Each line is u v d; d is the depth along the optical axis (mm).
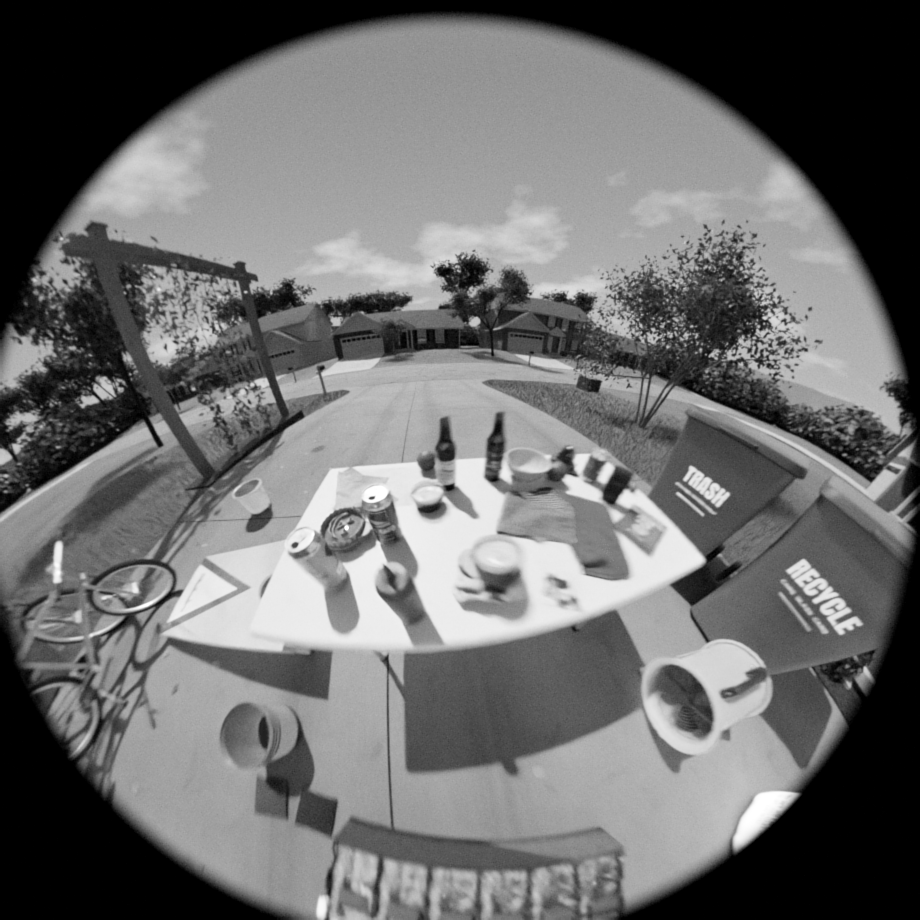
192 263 1075
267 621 290
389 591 217
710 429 618
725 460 568
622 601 324
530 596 357
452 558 435
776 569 330
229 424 4984
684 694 347
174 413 1429
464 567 389
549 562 416
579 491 608
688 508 785
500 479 664
